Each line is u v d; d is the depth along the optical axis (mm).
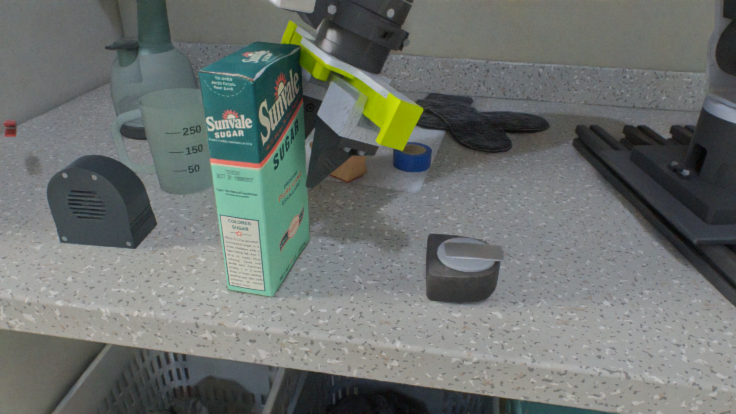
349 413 932
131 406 995
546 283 444
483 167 645
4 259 456
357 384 1070
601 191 596
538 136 739
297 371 1287
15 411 754
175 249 475
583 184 610
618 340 386
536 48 857
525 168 645
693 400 358
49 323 421
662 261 477
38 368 791
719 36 477
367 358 386
